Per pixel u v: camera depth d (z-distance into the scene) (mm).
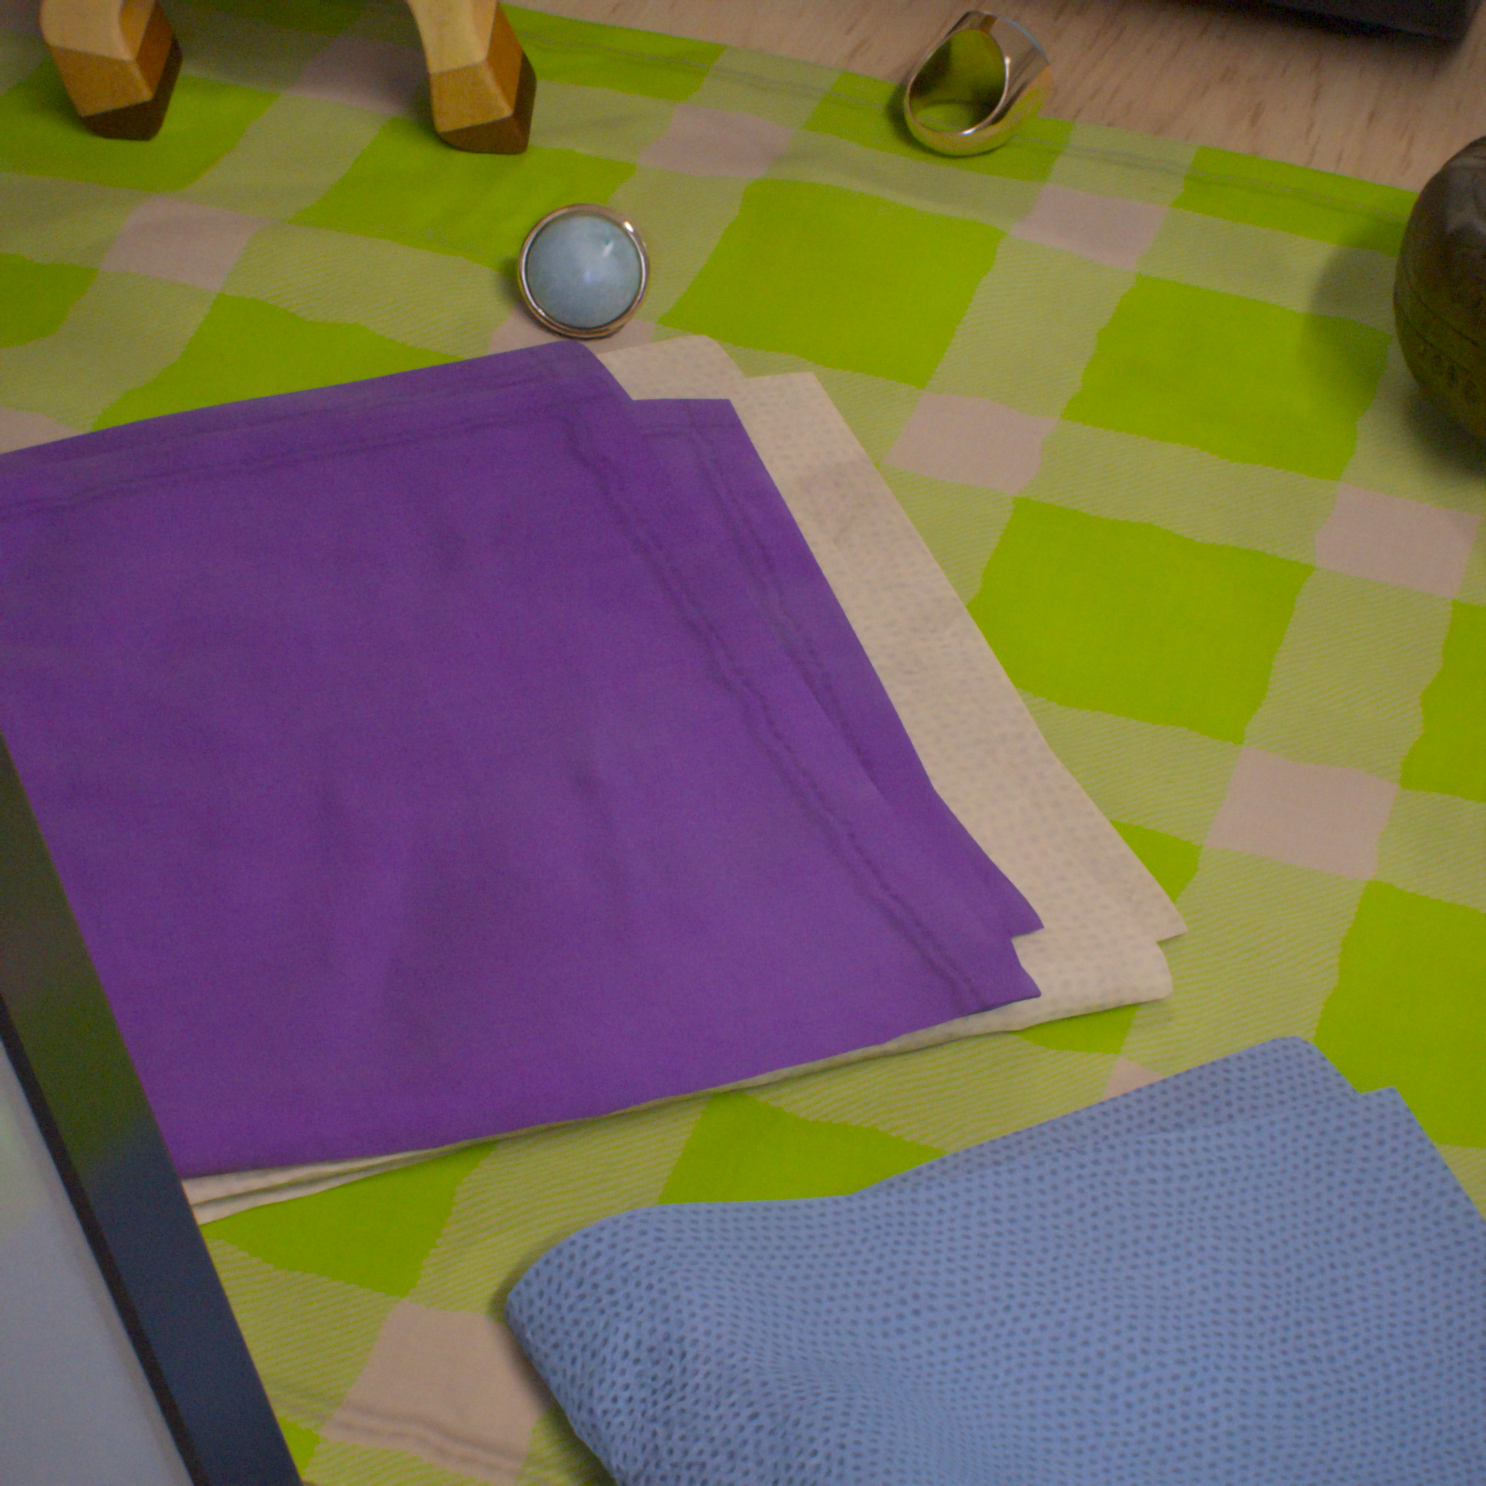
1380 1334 411
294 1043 430
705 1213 411
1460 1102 445
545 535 515
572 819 467
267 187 604
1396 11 648
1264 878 477
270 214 593
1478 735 502
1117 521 539
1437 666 514
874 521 531
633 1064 429
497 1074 426
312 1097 419
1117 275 593
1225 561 532
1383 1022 456
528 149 618
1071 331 579
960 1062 447
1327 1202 427
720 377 561
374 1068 425
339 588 504
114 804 464
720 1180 431
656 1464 380
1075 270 592
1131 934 457
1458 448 558
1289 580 529
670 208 603
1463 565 534
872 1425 371
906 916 452
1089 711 503
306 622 497
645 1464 381
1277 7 674
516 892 456
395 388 548
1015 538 534
